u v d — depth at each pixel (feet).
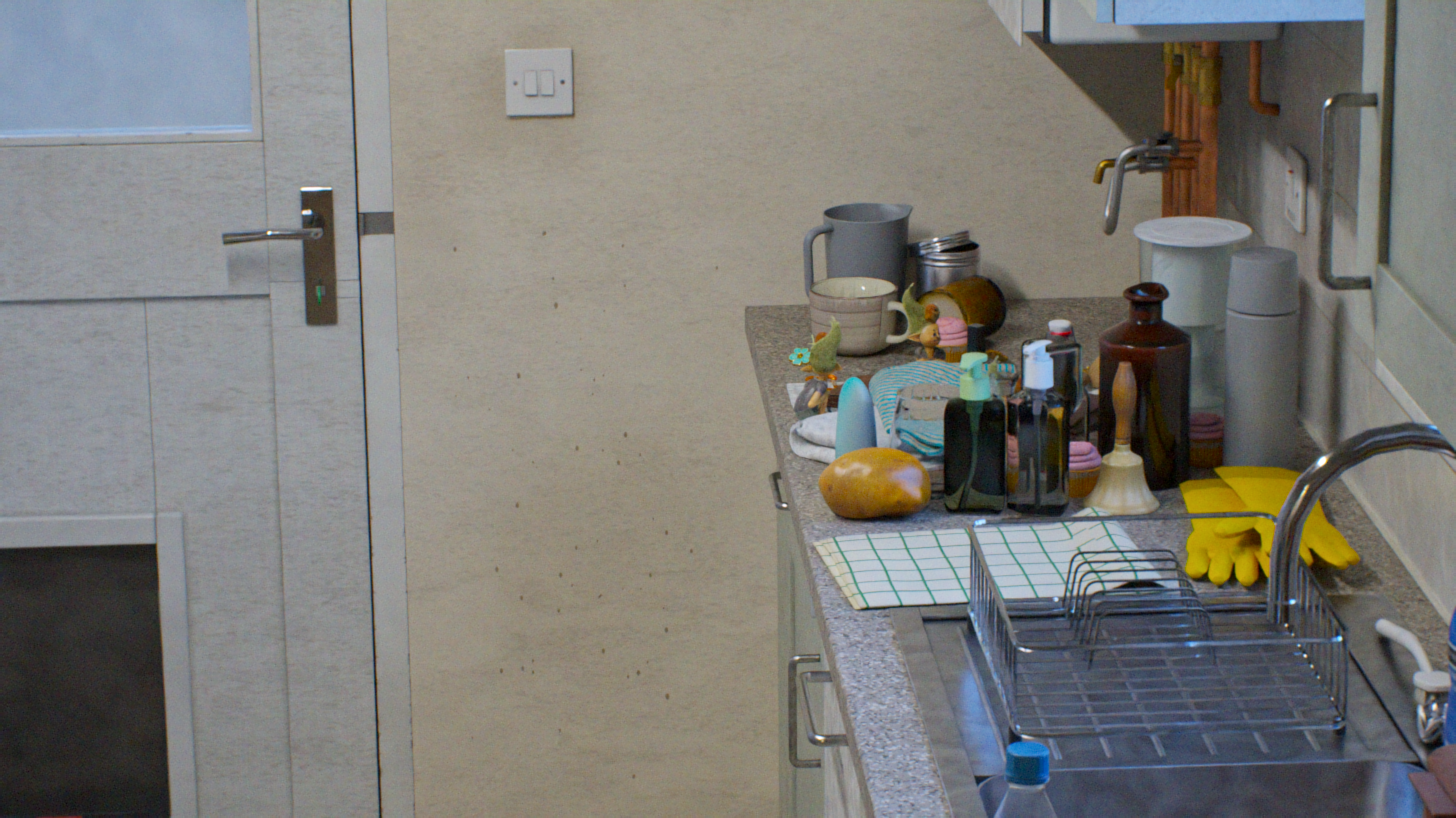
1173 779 11.465
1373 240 8.886
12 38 16.362
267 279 16.649
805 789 16.091
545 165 16.586
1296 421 14.240
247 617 17.083
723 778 17.378
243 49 16.431
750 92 16.553
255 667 17.146
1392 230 8.795
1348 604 12.846
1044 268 16.835
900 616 12.782
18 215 16.512
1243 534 13.308
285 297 16.674
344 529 16.966
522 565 17.058
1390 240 8.817
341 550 16.991
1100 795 11.463
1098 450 14.230
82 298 16.625
